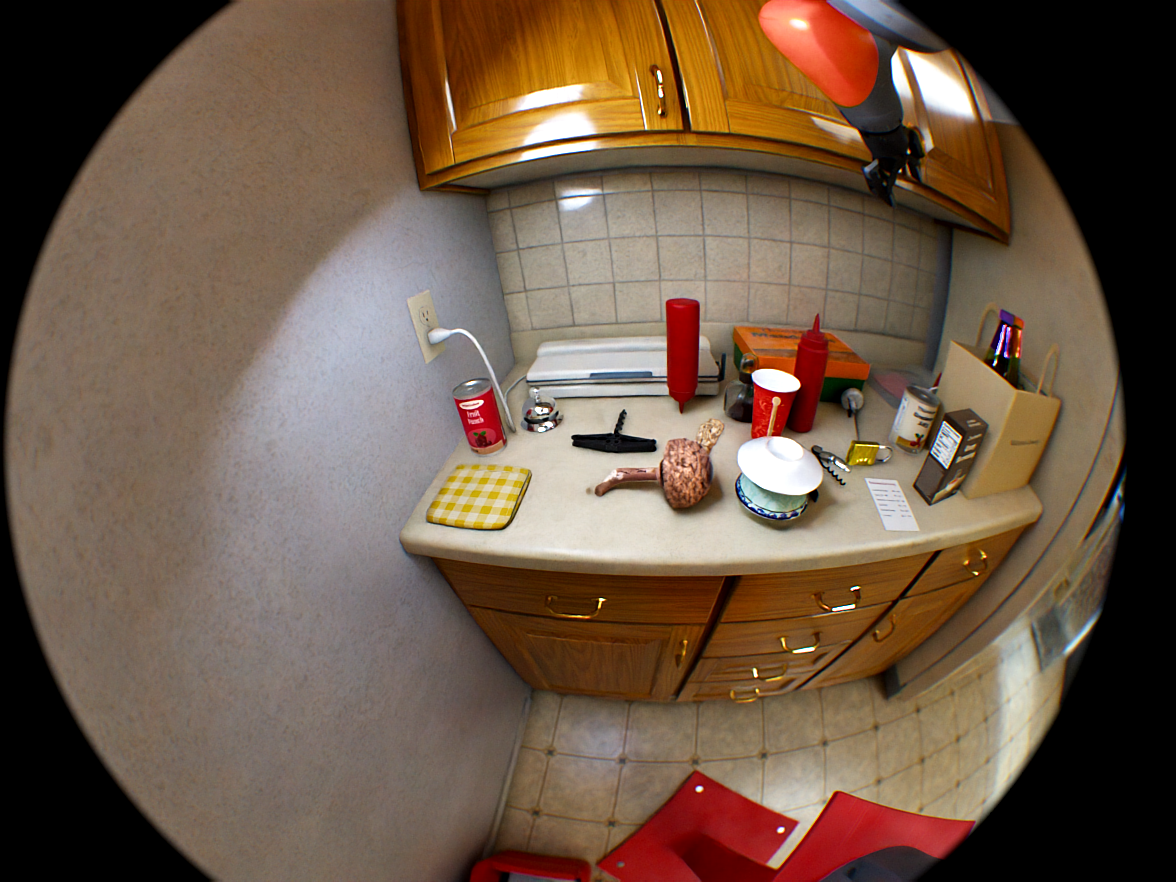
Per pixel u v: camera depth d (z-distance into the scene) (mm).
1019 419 193
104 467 84
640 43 240
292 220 243
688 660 594
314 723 244
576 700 967
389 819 277
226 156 126
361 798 253
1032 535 213
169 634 118
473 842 463
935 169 191
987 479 267
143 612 99
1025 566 216
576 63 280
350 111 252
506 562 435
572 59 276
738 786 604
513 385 809
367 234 365
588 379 681
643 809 614
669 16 191
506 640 659
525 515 466
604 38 244
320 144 235
